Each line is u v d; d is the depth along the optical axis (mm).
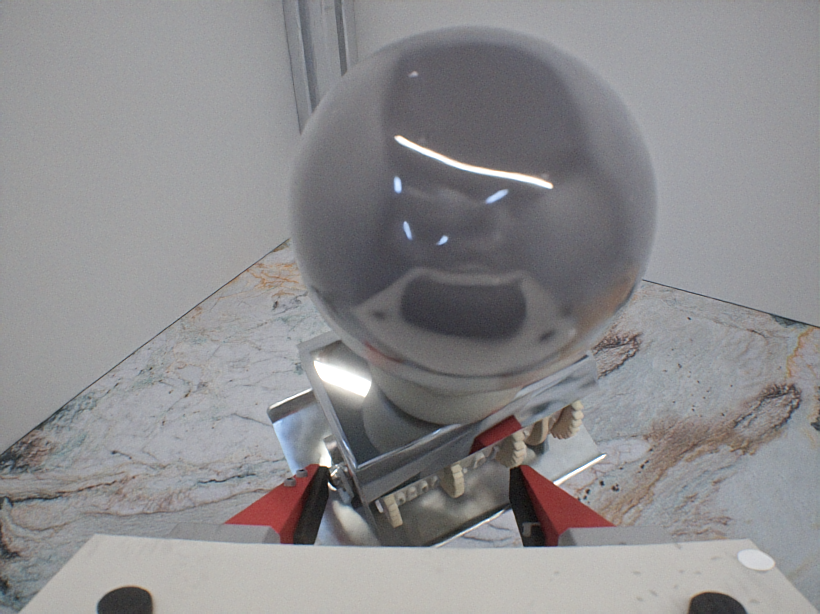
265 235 498
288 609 63
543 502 113
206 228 437
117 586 66
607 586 66
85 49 315
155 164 381
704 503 287
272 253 508
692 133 370
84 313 365
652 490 296
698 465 306
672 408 340
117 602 60
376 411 100
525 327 52
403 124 51
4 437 335
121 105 346
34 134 304
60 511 303
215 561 72
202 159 415
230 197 450
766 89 331
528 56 55
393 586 67
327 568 71
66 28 301
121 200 366
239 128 437
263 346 408
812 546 260
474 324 52
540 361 57
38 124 305
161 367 395
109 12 320
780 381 351
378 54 58
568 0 366
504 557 73
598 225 50
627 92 378
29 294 328
